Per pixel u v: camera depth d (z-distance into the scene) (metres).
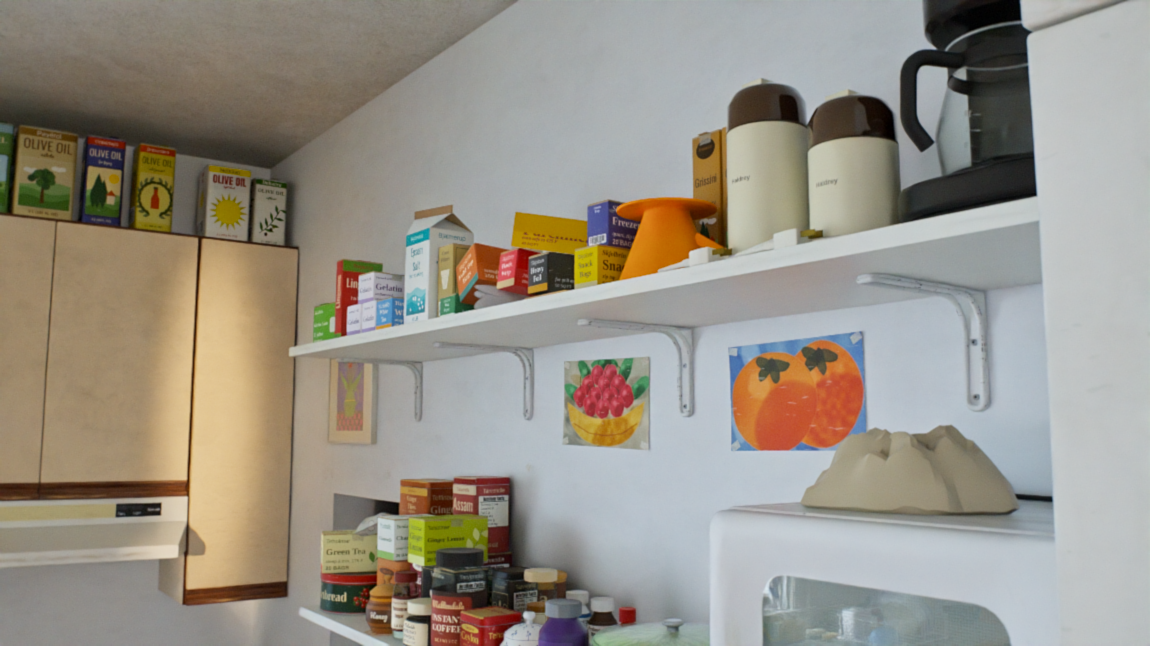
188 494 2.654
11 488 2.387
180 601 2.639
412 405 2.203
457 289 1.554
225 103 2.553
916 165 1.147
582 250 1.216
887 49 1.193
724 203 1.212
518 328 1.470
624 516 1.551
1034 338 1.011
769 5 1.366
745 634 0.858
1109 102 0.355
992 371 1.048
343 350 1.881
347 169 2.633
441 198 2.158
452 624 1.432
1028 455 1.007
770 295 1.108
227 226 2.813
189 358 2.672
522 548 1.788
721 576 0.875
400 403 2.255
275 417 2.802
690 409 1.434
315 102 2.549
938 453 0.838
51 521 2.429
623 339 1.586
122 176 2.656
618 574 1.552
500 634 1.365
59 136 2.562
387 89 2.451
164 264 2.655
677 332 1.433
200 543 2.642
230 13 1.997
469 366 1.999
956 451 0.834
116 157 2.649
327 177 2.755
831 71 1.265
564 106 1.779
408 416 2.215
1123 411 0.343
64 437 2.464
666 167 1.528
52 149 2.548
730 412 1.373
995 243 0.797
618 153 1.633
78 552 2.335
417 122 2.290
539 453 1.764
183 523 2.609
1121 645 0.337
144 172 2.689
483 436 1.932
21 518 2.389
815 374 1.249
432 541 1.627
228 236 2.812
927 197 0.814
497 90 1.987
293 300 2.868
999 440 1.035
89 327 2.524
